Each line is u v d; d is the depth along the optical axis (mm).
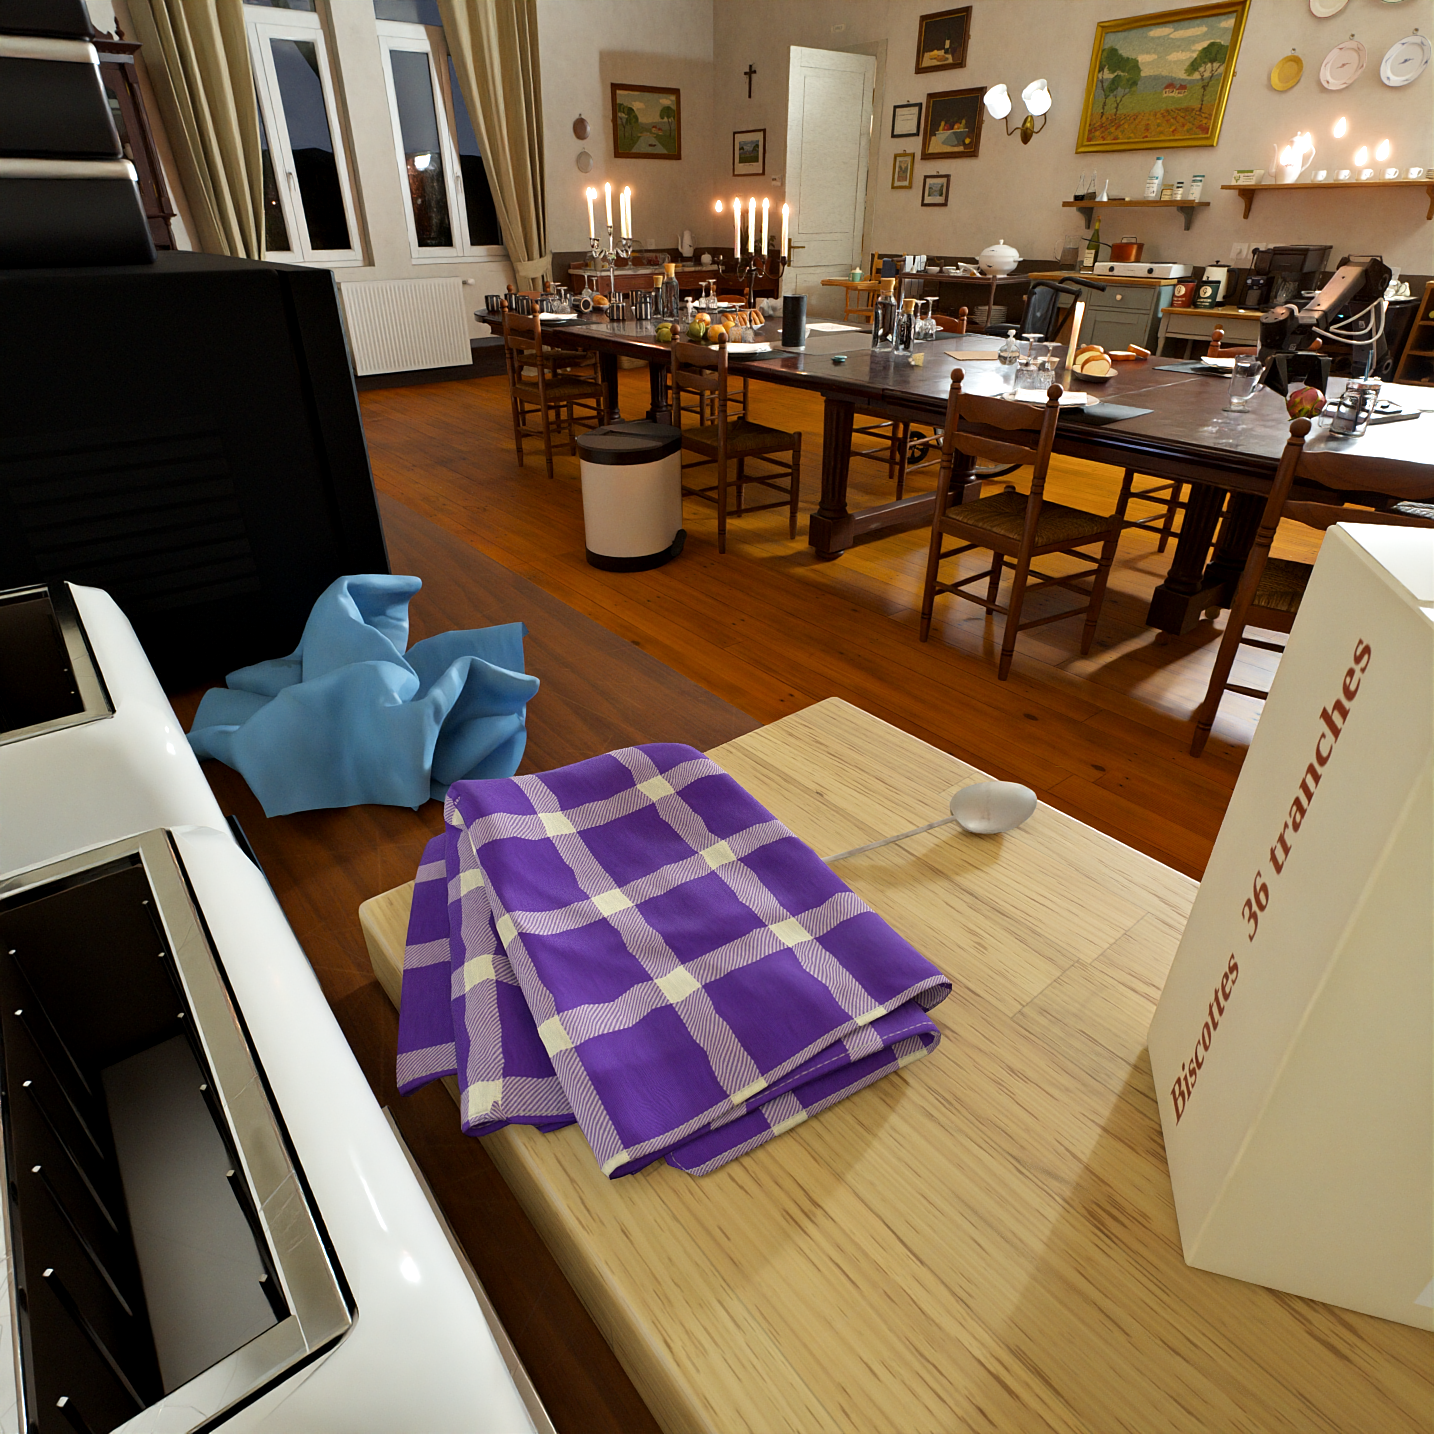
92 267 579
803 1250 252
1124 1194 265
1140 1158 275
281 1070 159
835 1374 225
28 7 522
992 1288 242
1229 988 243
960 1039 315
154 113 5731
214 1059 159
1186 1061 270
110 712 271
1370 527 217
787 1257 250
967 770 467
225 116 5809
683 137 8009
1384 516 1842
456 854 378
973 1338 232
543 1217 281
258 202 6128
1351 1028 194
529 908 342
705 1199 265
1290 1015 204
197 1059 183
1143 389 2814
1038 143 5860
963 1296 241
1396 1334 232
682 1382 224
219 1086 155
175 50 5509
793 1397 220
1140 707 2551
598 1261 250
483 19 6516
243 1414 113
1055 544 2545
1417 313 4340
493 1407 137
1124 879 390
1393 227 4564
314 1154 144
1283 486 1954
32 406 513
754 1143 277
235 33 5702
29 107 540
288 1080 157
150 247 607
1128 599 3257
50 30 532
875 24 6533
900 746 488
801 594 3315
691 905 351
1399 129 4430
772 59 7376
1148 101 5266
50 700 378
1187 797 2160
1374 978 187
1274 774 233
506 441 5554
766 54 7410
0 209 552
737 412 5467
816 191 6749
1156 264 5250
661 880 365
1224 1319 235
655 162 7939
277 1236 132
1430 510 2690
